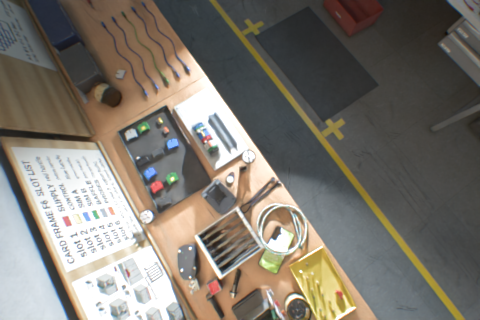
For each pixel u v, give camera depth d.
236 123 1.060
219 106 1.071
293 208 0.963
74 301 0.618
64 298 0.635
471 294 1.676
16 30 1.052
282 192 0.987
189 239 0.938
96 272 0.702
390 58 2.151
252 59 2.132
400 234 1.774
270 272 0.911
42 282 0.604
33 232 0.669
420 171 1.895
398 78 2.101
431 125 1.993
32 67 0.995
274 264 0.909
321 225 1.786
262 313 0.848
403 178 1.879
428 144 1.951
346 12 2.079
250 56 2.140
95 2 1.217
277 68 2.112
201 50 2.151
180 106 1.069
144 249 0.885
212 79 2.079
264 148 1.930
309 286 0.897
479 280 1.699
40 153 0.791
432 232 1.779
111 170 0.988
